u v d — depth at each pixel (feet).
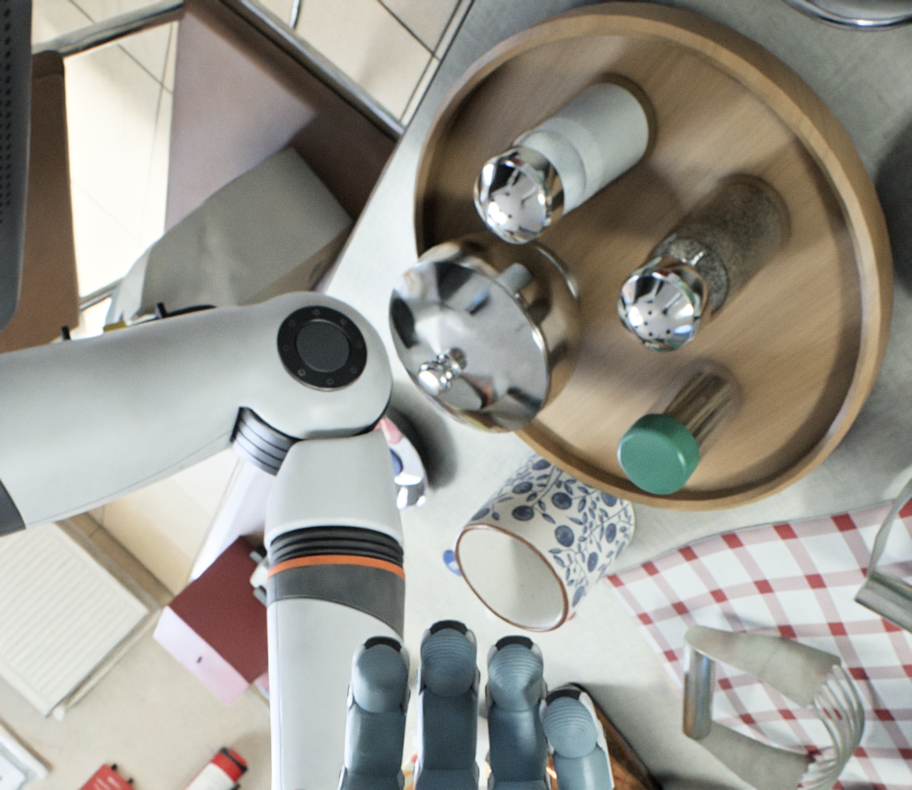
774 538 1.524
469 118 1.151
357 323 1.407
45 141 2.351
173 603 2.830
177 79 2.543
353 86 2.396
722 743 2.011
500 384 1.257
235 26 2.287
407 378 1.835
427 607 2.591
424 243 1.367
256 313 1.364
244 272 2.463
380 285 1.655
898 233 0.979
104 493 1.395
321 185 2.567
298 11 2.826
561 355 1.228
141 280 2.322
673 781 2.447
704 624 1.841
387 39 3.528
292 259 2.544
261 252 2.500
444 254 1.182
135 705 11.589
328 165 2.492
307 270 2.626
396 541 1.501
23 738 11.021
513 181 0.913
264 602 2.723
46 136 2.336
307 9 3.622
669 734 2.275
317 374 1.370
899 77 0.838
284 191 2.518
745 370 1.211
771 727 1.959
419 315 1.244
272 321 1.357
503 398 1.282
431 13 3.304
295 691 1.428
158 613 11.502
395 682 0.662
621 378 1.375
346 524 1.419
